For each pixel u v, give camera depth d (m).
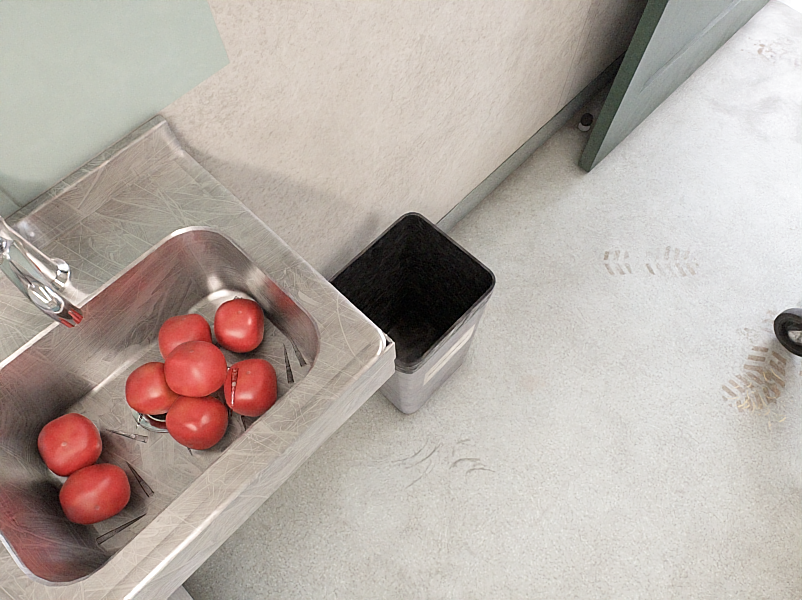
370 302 1.252
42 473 0.614
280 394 0.654
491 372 1.416
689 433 1.347
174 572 0.501
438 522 1.273
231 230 0.605
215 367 0.585
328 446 1.346
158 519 0.485
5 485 0.543
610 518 1.272
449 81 1.046
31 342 0.556
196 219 0.611
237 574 1.234
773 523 1.262
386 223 1.250
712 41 1.705
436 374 1.215
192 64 0.605
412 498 1.295
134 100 0.581
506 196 1.635
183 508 0.488
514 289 1.511
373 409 1.382
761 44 1.870
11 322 0.564
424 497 1.295
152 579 0.468
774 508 1.275
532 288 1.512
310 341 0.630
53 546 0.526
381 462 1.329
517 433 1.353
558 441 1.344
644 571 1.226
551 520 1.272
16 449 0.596
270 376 0.616
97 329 0.607
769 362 1.417
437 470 1.320
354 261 1.058
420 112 1.041
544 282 1.518
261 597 1.215
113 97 0.562
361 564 1.239
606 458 1.326
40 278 0.480
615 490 1.296
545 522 1.270
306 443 0.549
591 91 1.734
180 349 0.587
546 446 1.340
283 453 0.512
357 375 0.535
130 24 0.526
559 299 1.497
